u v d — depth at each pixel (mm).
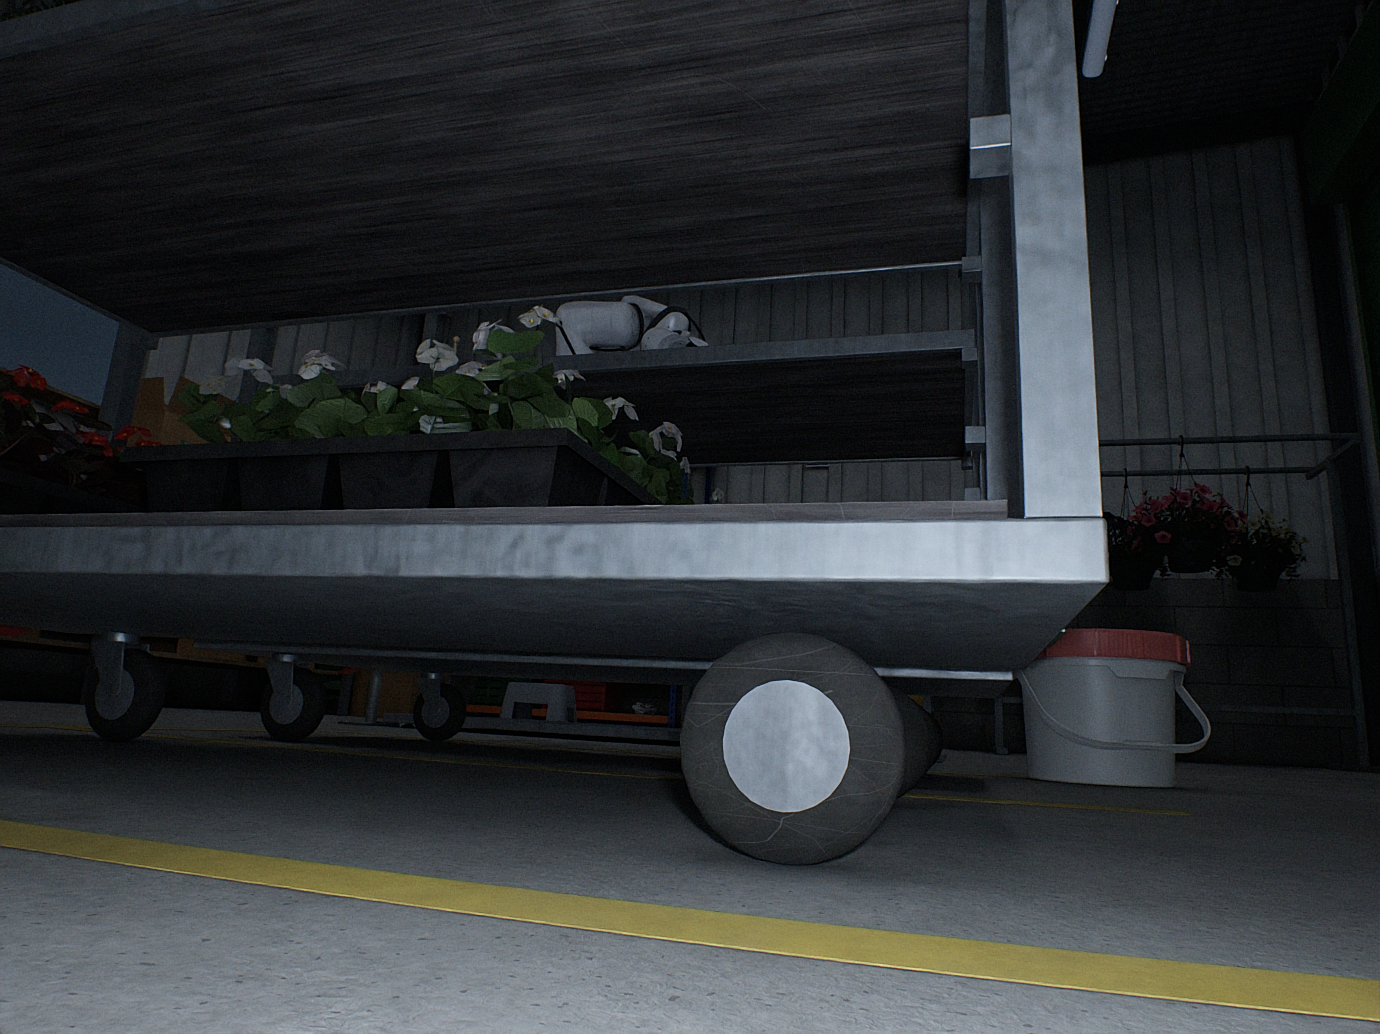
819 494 5707
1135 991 258
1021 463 457
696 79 786
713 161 902
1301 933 356
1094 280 5544
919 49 736
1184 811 1018
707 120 840
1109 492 5225
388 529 540
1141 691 1573
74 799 559
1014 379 995
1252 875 518
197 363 4706
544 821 608
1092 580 425
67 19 757
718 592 519
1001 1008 240
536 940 287
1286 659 4750
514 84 805
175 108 859
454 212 1020
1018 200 479
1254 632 4823
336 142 902
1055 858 556
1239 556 4428
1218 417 5134
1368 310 4587
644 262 1110
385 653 1435
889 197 945
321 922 292
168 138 907
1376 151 4318
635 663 1316
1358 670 4077
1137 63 5142
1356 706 4046
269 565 558
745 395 1540
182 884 334
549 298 1212
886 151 870
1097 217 5633
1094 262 5570
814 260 1082
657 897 369
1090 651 1580
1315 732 4633
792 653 488
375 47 767
